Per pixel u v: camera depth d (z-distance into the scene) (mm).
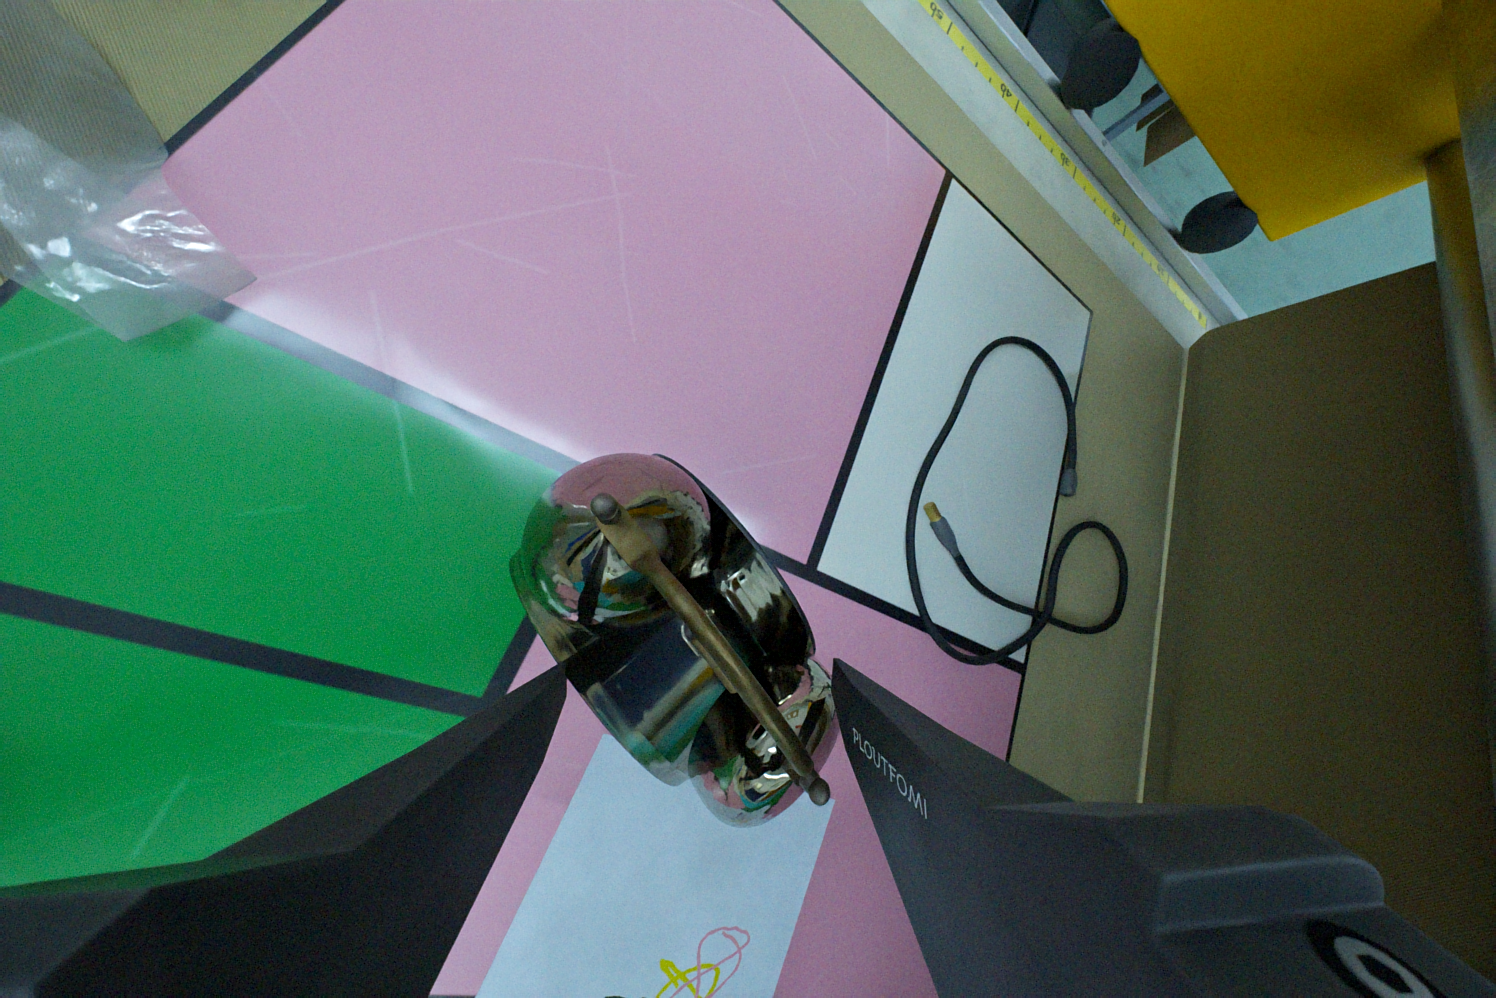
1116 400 426
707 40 267
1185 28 346
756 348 257
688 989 202
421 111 196
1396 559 296
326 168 179
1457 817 239
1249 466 388
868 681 102
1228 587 363
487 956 172
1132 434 432
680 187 247
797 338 270
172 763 143
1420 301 342
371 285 181
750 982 214
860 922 244
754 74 279
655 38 251
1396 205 1557
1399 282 358
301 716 158
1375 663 285
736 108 270
